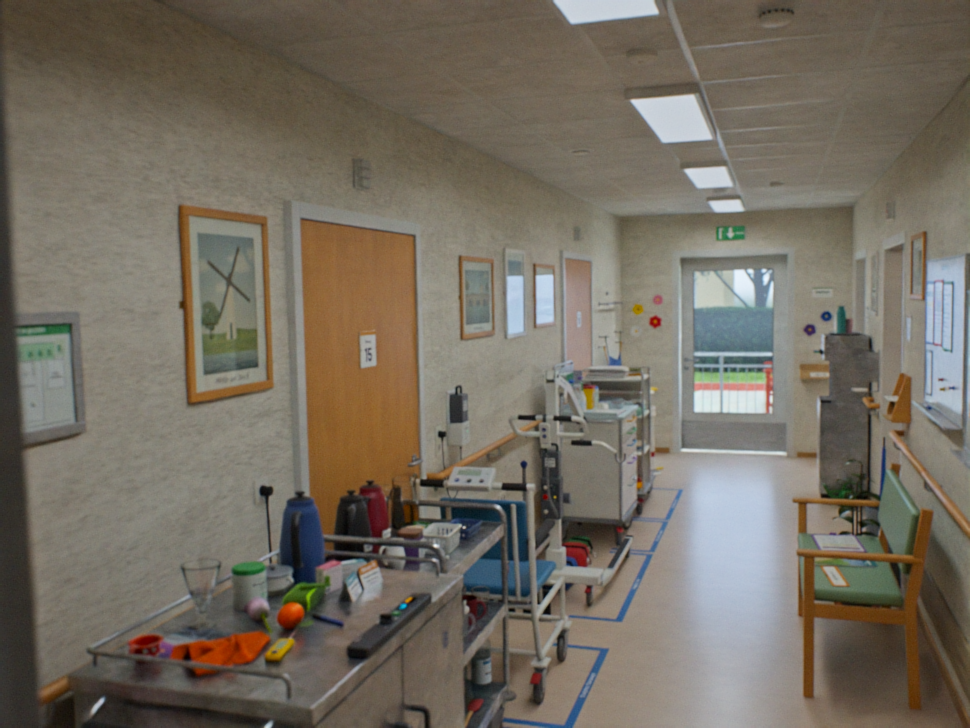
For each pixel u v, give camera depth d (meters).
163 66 2.567
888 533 4.354
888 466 6.708
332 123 3.543
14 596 0.793
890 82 3.731
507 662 3.641
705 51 3.191
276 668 2.035
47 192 2.161
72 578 2.243
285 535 2.631
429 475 4.473
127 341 2.430
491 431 5.541
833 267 9.431
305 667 2.038
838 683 4.121
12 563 0.790
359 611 2.395
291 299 3.215
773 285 9.871
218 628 2.291
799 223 9.498
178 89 2.632
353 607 2.426
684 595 5.355
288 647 2.125
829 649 4.511
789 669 4.284
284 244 3.202
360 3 2.596
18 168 2.078
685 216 9.847
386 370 3.993
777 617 4.966
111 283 2.370
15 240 2.071
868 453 7.667
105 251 2.348
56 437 2.168
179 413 2.643
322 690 1.916
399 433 4.134
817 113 4.360
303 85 3.325
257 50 3.030
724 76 3.569
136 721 1.988
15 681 0.794
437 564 2.680
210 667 1.932
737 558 6.072
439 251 4.673
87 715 1.948
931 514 3.771
